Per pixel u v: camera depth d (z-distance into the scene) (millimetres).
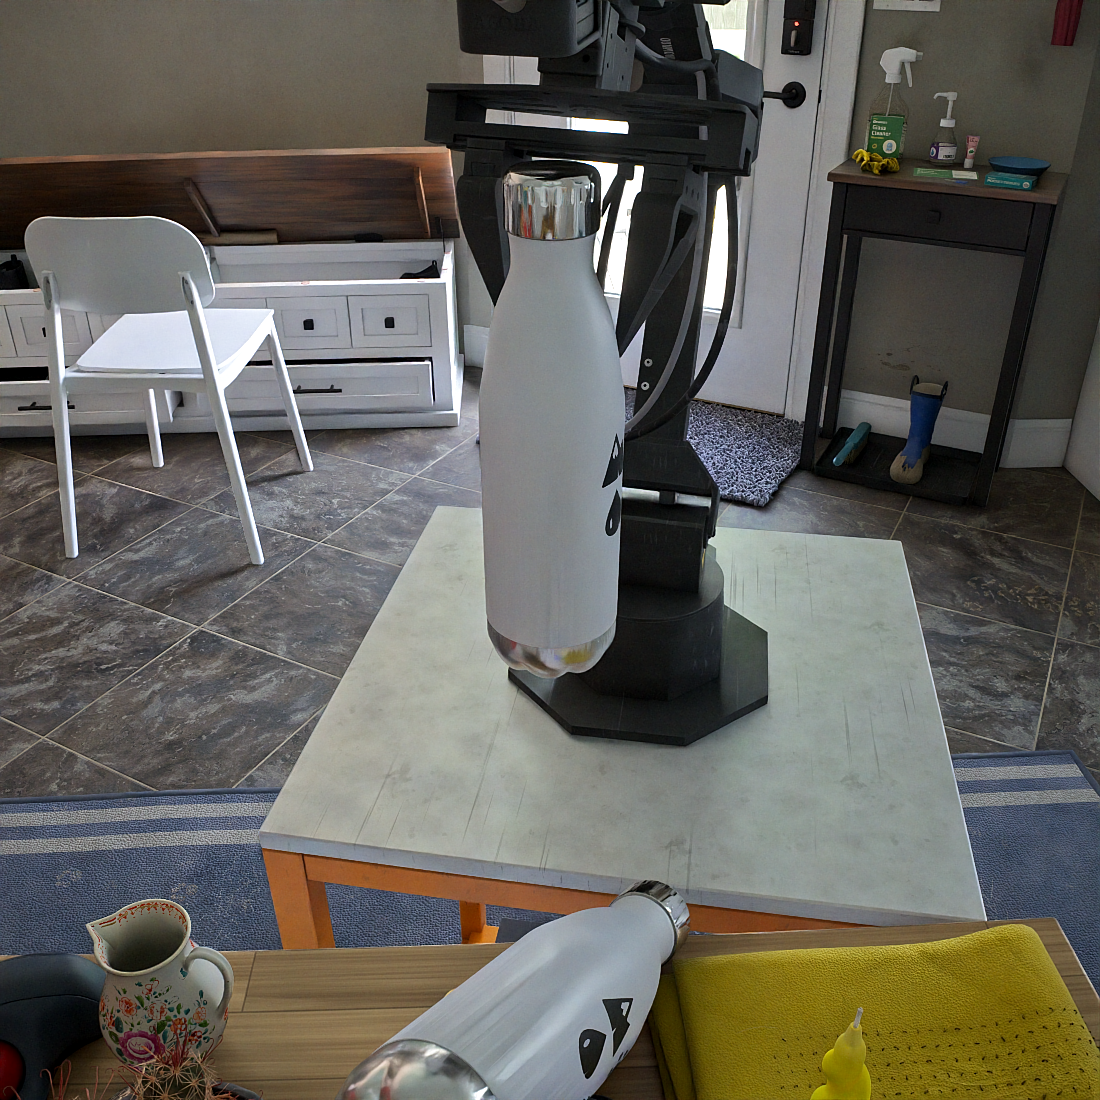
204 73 3131
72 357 3032
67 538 2495
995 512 2696
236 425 3146
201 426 3143
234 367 2414
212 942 1550
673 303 792
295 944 752
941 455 2977
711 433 3080
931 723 789
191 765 1890
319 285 2958
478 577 972
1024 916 1580
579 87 447
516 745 772
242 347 2475
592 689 814
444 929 1571
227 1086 429
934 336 2864
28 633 2250
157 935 519
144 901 507
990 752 1907
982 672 2114
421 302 2996
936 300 2818
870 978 545
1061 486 2821
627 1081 520
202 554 2535
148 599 2364
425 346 3066
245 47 3100
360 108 3202
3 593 2388
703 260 789
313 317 3011
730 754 762
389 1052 377
